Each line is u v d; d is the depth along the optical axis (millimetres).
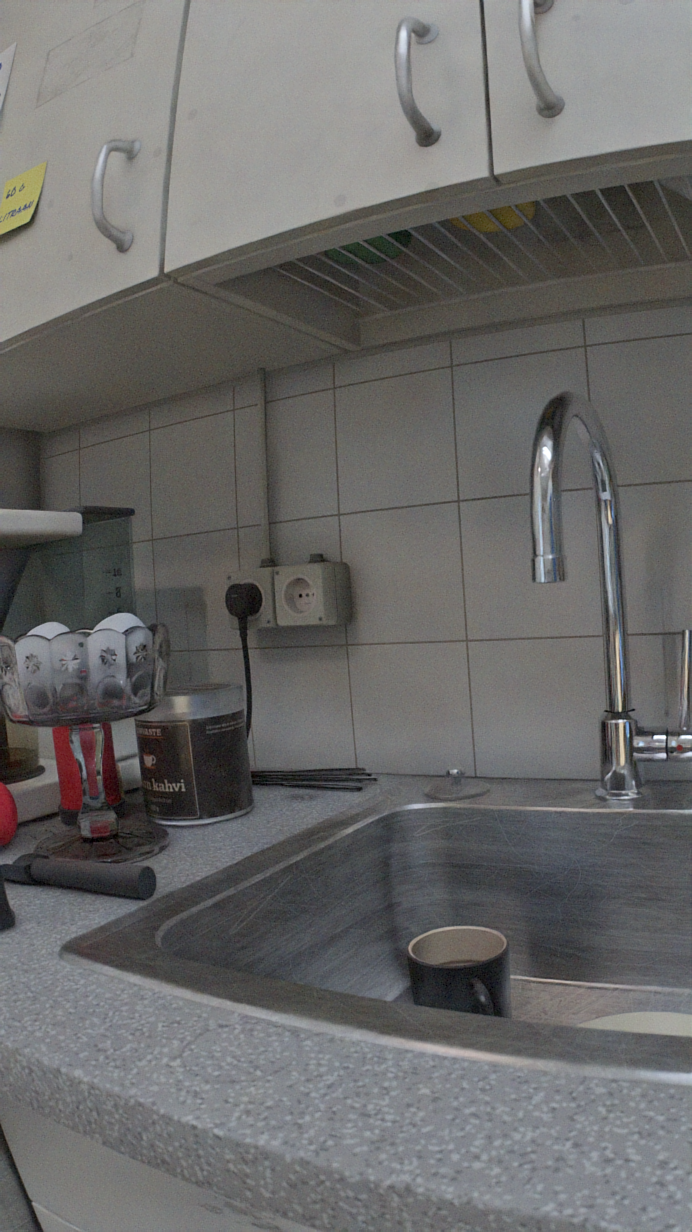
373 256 725
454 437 884
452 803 791
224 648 1012
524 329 847
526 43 456
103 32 642
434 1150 270
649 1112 288
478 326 863
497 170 516
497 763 897
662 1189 240
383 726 941
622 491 827
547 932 756
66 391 915
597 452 722
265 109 577
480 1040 347
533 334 844
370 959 716
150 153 622
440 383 884
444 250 863
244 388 974
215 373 942
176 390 994
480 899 779
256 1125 283
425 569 907
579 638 855
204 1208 344
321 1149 270
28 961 423
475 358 868
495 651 887
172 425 1018
